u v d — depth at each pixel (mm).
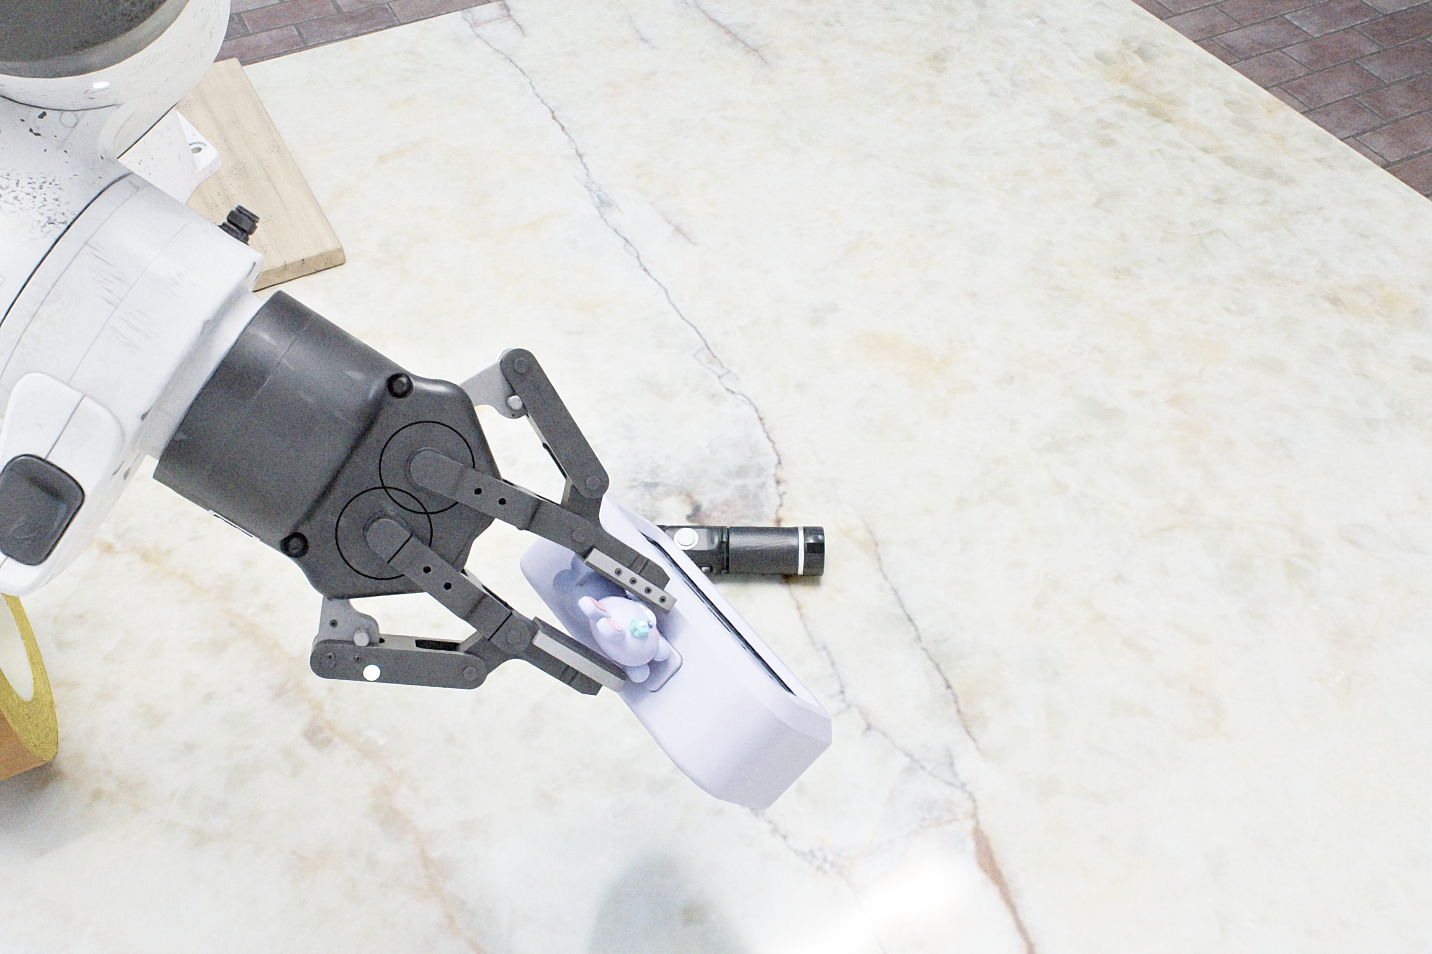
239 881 637
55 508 397
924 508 796
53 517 397
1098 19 1181
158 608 746
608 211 992
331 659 441
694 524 787
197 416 401
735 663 473
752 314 914
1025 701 705
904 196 1005
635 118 1075
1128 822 658
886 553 772
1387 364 880
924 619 741
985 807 663
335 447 412
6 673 676
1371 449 828
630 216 988
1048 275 942
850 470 816
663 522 788
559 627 737
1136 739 689
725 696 468
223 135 1029
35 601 749
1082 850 648
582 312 915
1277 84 2699
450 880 638
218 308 401
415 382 444
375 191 1009
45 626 738
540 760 681
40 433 391
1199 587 756
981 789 670
